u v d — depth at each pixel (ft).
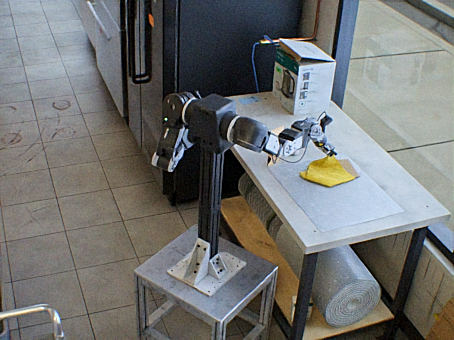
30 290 10.200
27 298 10.045
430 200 8.319
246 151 9.115
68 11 21.095
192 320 9.864
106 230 11.595
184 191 12.128
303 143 7.968
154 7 10.467
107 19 14.287
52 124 14.712
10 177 12.838
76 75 16.955
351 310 8.873
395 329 9.421
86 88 16.332
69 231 11.512
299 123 7.938
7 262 10.721
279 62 10.194
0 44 18.549
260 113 10.090
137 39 11.998
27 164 13.267
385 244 9.966
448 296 8.611
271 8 10.659
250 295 8.271
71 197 12.379
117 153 13.794
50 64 17.482
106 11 14.292
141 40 11.701
